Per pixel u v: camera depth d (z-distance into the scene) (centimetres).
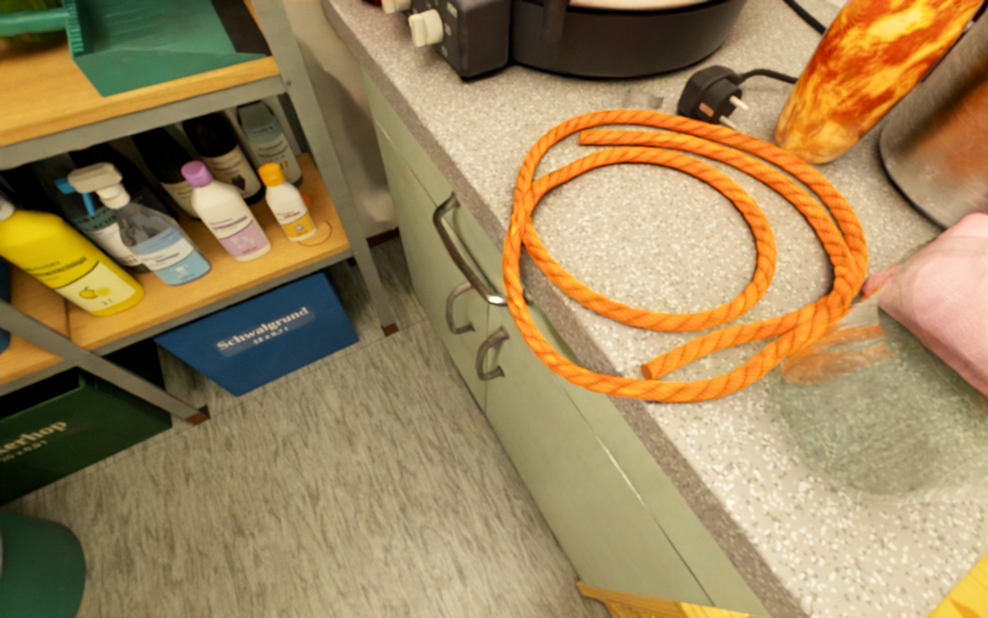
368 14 49.7
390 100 46.2
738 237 33.3
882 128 41.1
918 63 29.5
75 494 102.6
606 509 50.7
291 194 81.8
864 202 35.7
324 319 109.3
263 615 91.5
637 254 32.2
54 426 90.1
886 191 36.5
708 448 24.8
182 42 59.4
